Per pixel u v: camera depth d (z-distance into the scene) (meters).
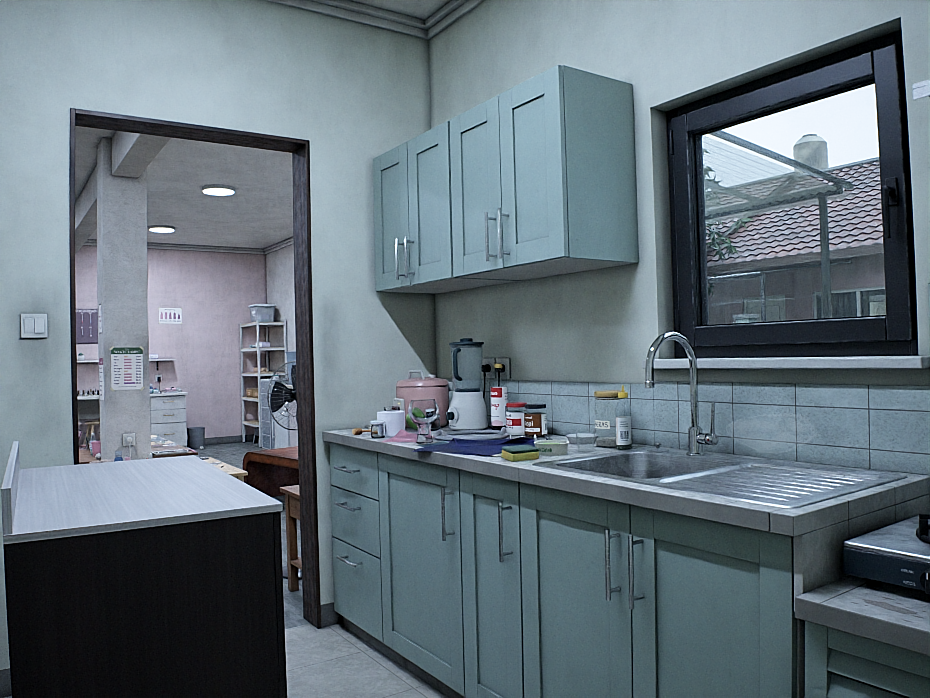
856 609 1.227
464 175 2.668
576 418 2.650
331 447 3.086
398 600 2.636
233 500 1.494
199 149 5.398
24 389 2.495
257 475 5.986
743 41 2.049
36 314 2.514
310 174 3.119
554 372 2.758
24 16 2.508
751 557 1.417
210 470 1.910
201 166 5.878
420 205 2.931
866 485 1.543
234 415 10.165
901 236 1.750
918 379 1.674
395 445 2.556
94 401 9.117
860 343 1.863
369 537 2.803
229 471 4.621
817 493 1.520
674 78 2.260
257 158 5.704
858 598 1.280
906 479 1.612
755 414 2.036
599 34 2.527
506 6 2.964
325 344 3.142
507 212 2.445
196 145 5.293
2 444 2.452
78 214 6.752
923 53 1.643
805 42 1.891
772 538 1.378
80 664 1.256
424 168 2.901
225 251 10.125
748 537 1.423
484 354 3.131
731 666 1.464
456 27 3.273
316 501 3.094
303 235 3.134
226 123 2.919
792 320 2.040
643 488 1.627
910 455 1.683
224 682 1.387
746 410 2.060
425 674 2.548
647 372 1.986
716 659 1.495
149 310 9.558
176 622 1.345
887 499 1.514
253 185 6.593
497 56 3.021
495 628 2.143
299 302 3.181
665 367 2.251
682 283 2.318
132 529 1.310
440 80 3.390
